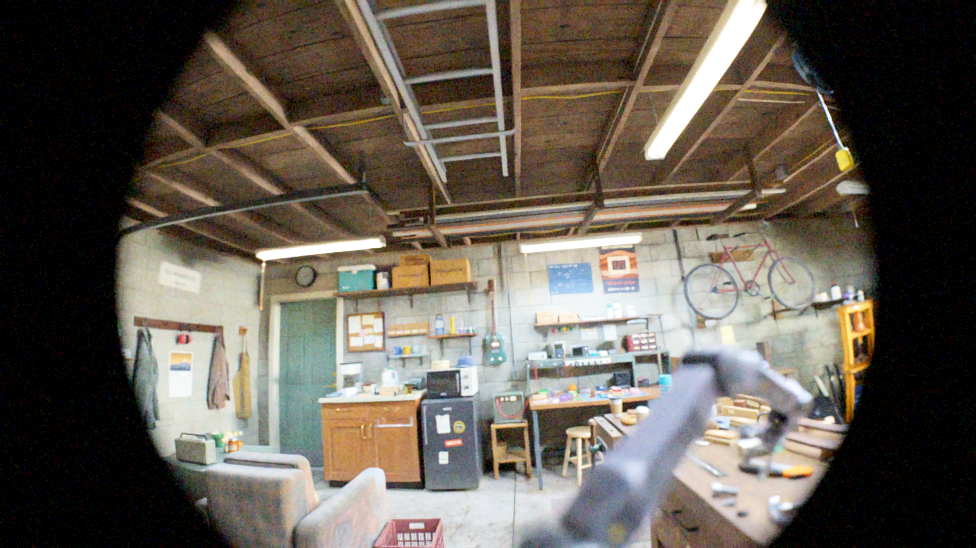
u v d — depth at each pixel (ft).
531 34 4.588
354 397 10.349
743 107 6.304
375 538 5.642
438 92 5.366
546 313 11.721
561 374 11.842
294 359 12.793
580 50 4.918
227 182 7.649
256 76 4.484
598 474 1.275
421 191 9.298
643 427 1.408
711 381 1.461
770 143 6.885
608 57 5.069
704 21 4.299
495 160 8.010
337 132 6.417
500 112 4.797
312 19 3.935
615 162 8.475
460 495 9.286
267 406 12.290
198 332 9.975
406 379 12.168
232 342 11.470
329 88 5.234
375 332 12.539
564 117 6.571
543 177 9.029
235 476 4.307
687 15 4.223
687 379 1.523
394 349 12.035
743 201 7.842
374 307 12.785
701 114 6.479
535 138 7.234
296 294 13.043
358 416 10.183
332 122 6.097
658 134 5.045
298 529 4.100
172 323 8.920
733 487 2.607
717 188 7.643
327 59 4.646
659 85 5.137
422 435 10.495
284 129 5.463
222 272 11.278
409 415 10.095
